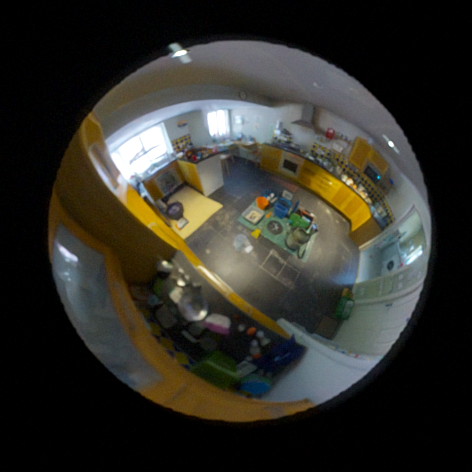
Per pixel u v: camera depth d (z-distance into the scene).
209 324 0.372
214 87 0.502
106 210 0.188
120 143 0.655
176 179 2.475
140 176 1.412
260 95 0.976
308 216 1.801
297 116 1.292
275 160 2.370
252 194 2.328
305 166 1.925
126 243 0.341
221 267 1.555
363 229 1.283
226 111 2.034
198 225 1.932
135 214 0.345
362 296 0.752
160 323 0.437
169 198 2.396
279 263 1.562
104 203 0.168
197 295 0.568
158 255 0.593
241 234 1.795
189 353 0.337
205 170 1.830
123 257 0.341
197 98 0.572
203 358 0.292
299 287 1.343
